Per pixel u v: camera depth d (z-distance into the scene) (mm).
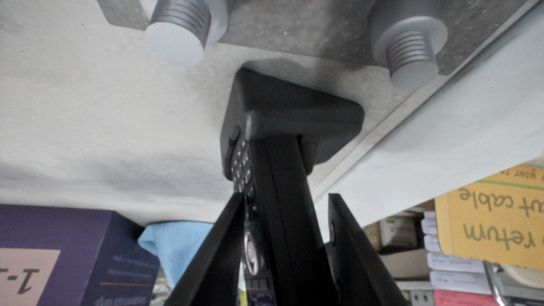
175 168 206
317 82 113
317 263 87
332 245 96
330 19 78
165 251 372
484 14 75
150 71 114
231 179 139
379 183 191
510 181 864
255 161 98
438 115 118
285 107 100
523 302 1001
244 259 116
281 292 80
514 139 131
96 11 91
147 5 64
